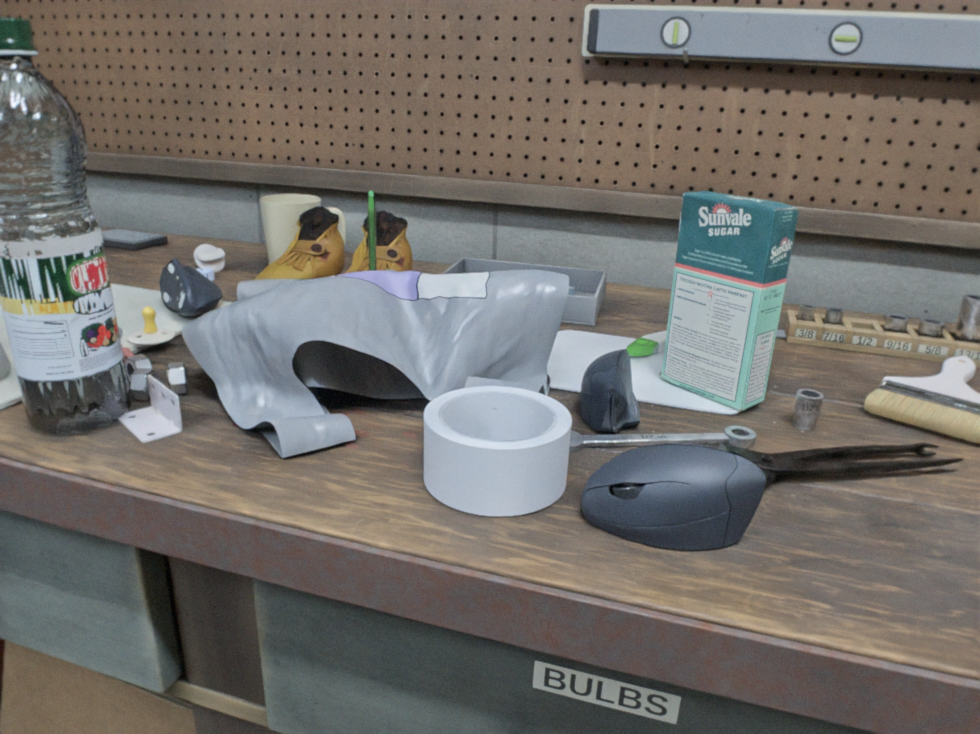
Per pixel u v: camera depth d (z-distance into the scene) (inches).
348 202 44.94
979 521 19.10
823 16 32.84
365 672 19.84
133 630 22.35
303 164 44.29
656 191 38.65
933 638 14.81
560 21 37.23
